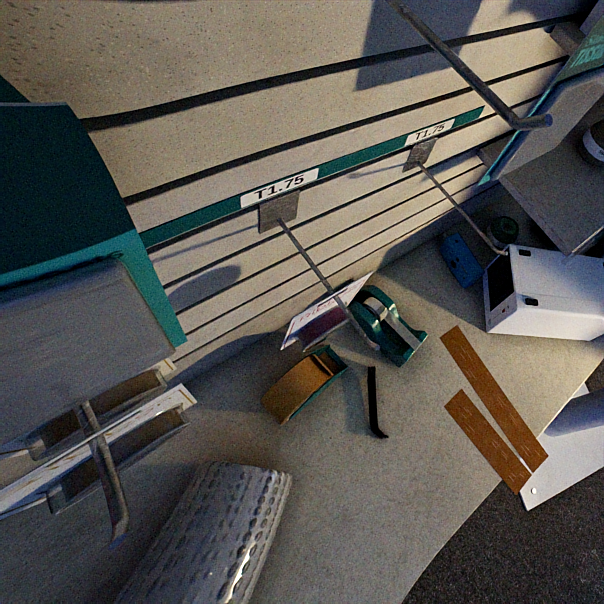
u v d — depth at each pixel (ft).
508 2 1.315
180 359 1.836
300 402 1.995
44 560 1.796
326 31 0.930
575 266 2.933
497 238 3.215
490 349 2.876
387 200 1.959
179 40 0.714
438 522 2.213
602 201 2.333
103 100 0.713
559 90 1.002
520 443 2.612
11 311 0.417
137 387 1.198
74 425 1.135
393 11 1.018
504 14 1.355
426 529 2.174
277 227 1.485
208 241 1.266
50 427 1.142
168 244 1.152
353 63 1.101
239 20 0.764
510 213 3.625
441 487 2.315
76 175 0.352
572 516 5.109
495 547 4.623
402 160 1.717
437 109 1.565
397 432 2.388
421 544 2.130
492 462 2.489
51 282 0.426
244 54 0.833
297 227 1.595
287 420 2.119
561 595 4.637
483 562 4.506
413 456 2.351
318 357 2.444
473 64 1.478
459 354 2.773
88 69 0.665
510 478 2.475
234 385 2.202
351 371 2.471
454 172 2.274
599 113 2.813
